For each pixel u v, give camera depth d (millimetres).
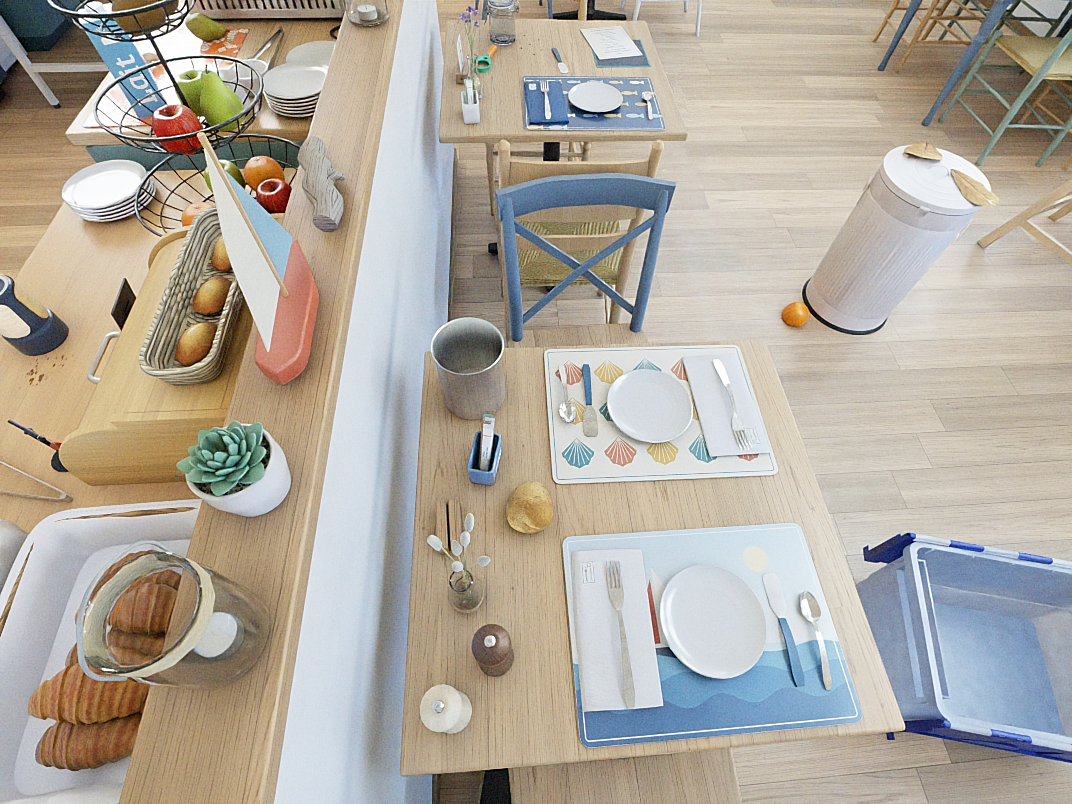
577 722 726
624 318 2097
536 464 932
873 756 1339
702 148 2733
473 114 1462
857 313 2011
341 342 685
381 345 935
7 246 2205
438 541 618
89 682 572
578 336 1456
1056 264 2355
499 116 1510
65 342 917
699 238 2362
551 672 758
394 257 1076
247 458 491
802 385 1952
